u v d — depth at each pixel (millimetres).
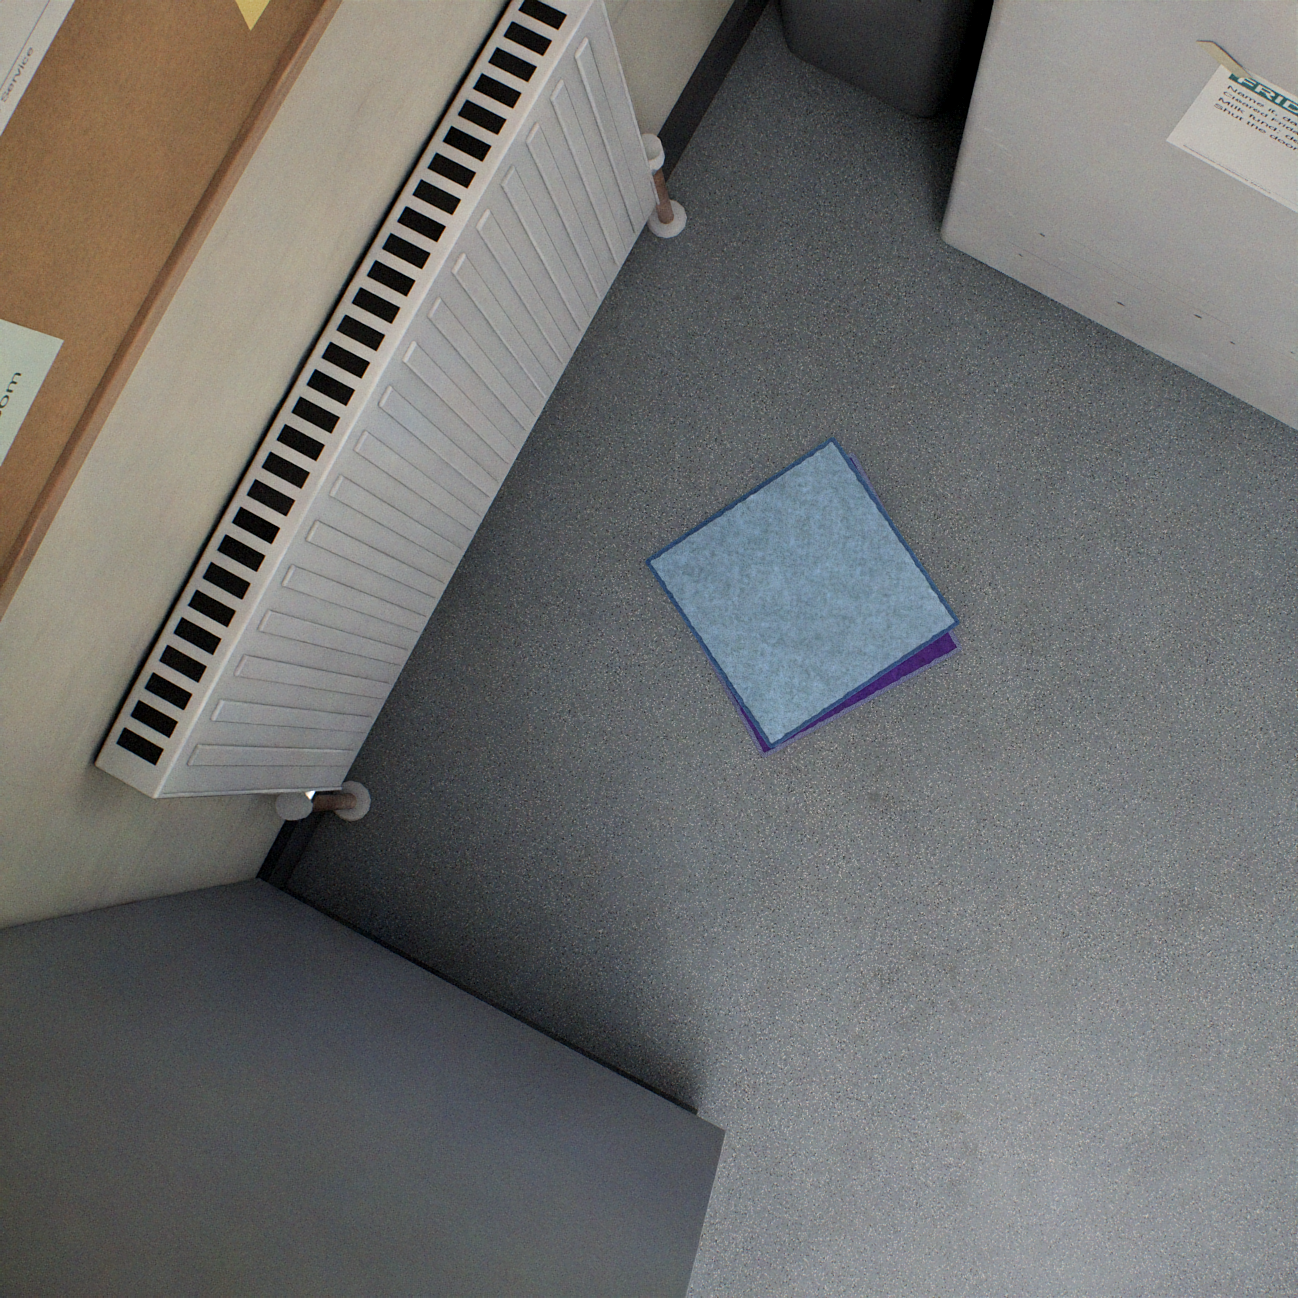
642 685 2272
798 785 2269
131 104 988
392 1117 1530
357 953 2057
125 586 1368
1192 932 2265
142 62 975
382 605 1832
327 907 2264
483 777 2269
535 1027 2235
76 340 1069
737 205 2290
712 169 2291
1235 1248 2254
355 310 1477
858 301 2286
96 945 1549
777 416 2282
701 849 2267
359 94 1314
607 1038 2260
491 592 2275
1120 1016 2262
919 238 2289
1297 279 1768
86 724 1427
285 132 1230
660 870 2266
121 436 1231
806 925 2265
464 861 2266
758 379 2283
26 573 1195
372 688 1962
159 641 1470
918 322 2286
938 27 1971
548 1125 1769
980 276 2288
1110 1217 2255
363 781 2268
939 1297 2252
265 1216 1171
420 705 2271
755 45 2296
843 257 2288
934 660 2272
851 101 2294
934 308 2286
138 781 1466
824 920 2265
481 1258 1310
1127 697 2273
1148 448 2282
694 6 2042
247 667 1521
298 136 1254
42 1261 940
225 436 1409
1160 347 2200
